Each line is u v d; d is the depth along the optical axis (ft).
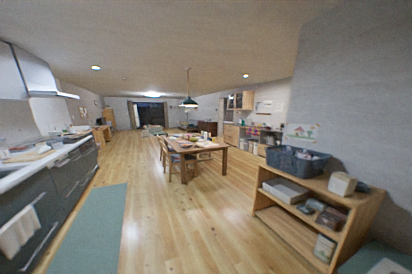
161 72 8.886
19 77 5.134
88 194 6.433
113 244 4.024
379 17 2.713
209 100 21.198
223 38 4.680
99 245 3.994
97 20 3.737
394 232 2.915
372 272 2.317
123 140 17.932
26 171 3.532
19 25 3.955
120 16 3.578
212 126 19.791
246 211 5.346
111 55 6.124
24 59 5.462
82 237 4.246
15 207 3.113
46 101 8.673
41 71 6.399
